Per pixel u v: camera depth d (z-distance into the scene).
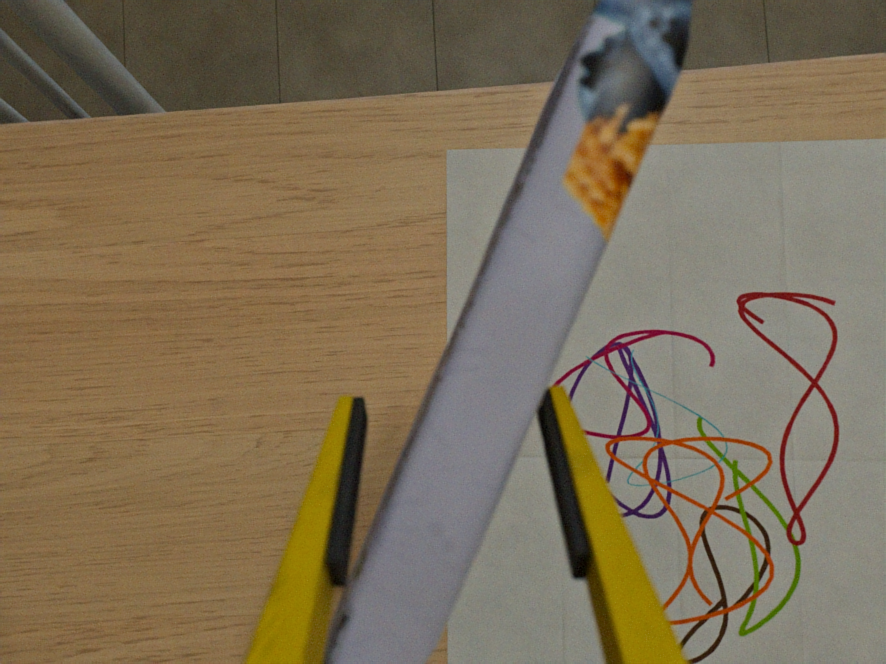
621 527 0.073
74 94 1.121
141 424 0.313
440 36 1.087
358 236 0.314
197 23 1.116
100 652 0.306
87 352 0.318
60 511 0.313
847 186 0.300
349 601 0.083
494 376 0.080
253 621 0.303
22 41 1.134
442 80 1.081
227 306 0.315
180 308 0.317
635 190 0.306
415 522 0.080
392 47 1.091
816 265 0.299
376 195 0.315
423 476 0.080
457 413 0.080
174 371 0.314
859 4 1.047
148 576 0.308
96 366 0.317
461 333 0.082
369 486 0.304
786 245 0.300
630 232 0.305
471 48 1.082
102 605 0.308
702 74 0.309
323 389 0.309
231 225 0.318
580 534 0.074
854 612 0.286
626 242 0.305
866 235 0.298
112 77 0.440
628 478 0.297
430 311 0.309
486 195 0.311
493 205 0.310
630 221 0.305
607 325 0.302
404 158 0.315
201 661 0.303
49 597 0.310
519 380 0.080
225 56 1.109
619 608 0.065
